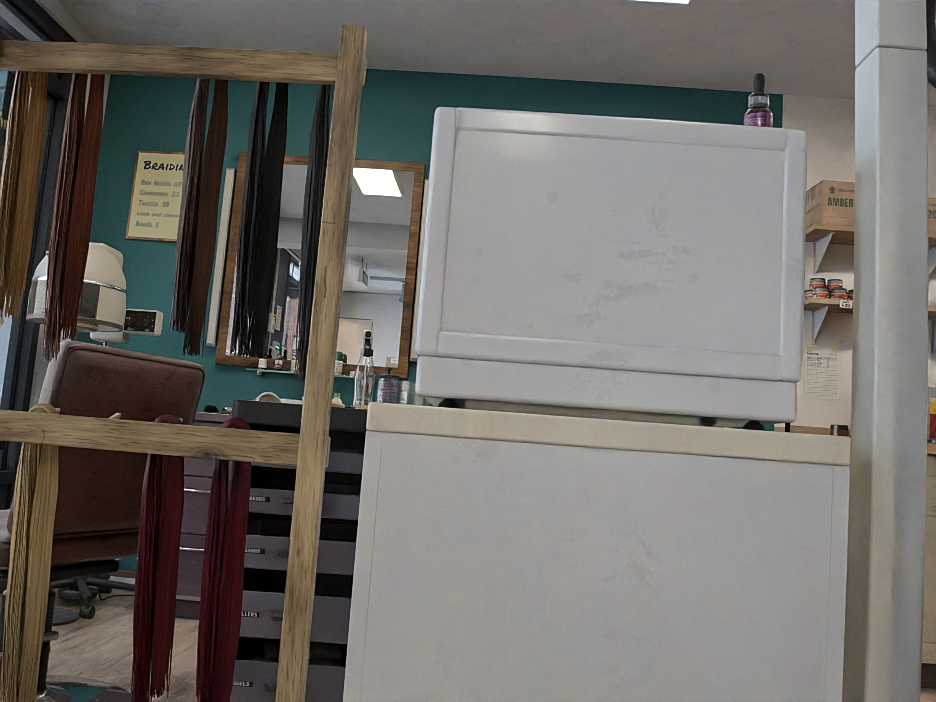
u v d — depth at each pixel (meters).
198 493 3.107
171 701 2.175
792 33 3.144
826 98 3.668
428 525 0.829
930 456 2.881
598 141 0.901
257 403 1.930
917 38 0.911
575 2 3.058
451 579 0.822
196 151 1.139
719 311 0.874
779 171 0.890
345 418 1.941
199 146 1.140
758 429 0.883
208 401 3.595
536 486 0.830
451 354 0.876
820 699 0.796
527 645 0.812
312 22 3.359
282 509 1.921
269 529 2.264
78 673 2.336
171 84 3.780
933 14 1.334
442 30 3.350
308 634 0.978
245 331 1.120
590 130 0.900
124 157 3.744
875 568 0.844
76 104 1.138
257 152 1.131
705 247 0.882
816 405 3.506
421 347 0.878
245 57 1.086
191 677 2.398
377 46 3.531
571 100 3.706
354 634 0.819
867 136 0.924
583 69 3.601
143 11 3.354
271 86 3.762
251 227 1.125
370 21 3.318
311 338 1.013
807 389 3.512
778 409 0.861
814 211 3.471
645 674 0.805
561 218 0.891
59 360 1.758
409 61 3.652
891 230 0.886
